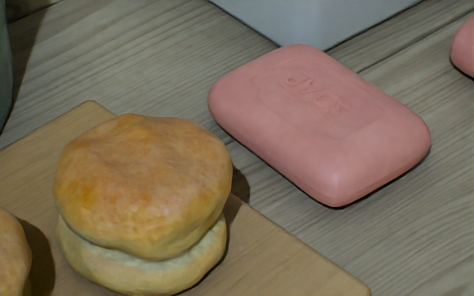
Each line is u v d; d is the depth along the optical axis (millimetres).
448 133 560
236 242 482
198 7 643
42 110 578
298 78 548
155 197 436
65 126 540
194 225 444
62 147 529
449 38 618
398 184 534
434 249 502
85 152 454
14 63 608
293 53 564
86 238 442
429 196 527
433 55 607
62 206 448
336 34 604
